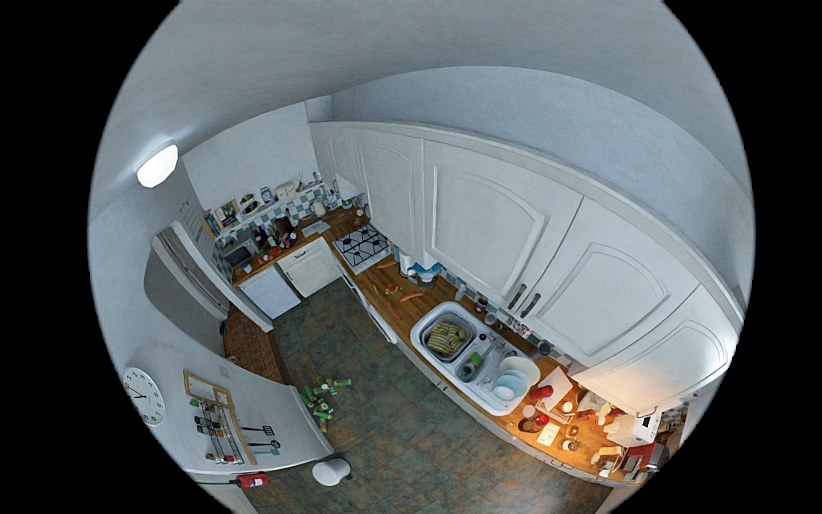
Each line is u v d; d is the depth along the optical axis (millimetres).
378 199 1142
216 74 131
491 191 539
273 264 1792
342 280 2647
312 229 2131
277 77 378
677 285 150
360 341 1955
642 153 293
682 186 185
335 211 2427
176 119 148
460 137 490
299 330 1969
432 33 274
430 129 550
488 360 1069
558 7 74
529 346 1071
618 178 408
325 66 451
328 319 2145
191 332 934
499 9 132
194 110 200
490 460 852
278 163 1785
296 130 1748
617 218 279
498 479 642
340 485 571
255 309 1728
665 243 174
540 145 601
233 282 1418
